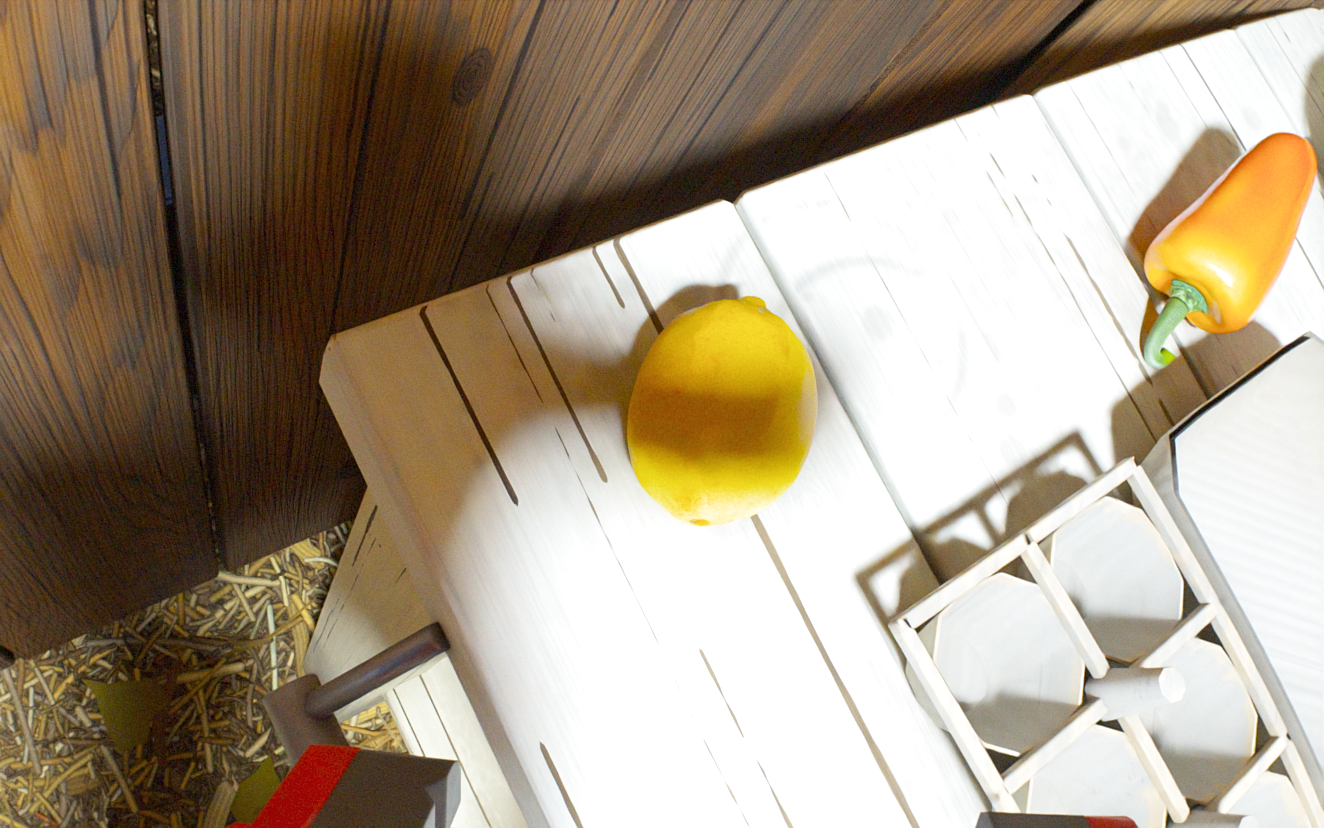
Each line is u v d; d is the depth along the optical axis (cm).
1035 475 38.5
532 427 33.0
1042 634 33.7
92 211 37.8
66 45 29.2
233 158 39.3
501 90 44.3
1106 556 36.7
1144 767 32.5
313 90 37.8
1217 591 35.4
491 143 48.3
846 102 66.0
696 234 36.9
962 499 37.2
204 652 107.1
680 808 31.0
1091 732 32.6
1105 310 41.9
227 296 49.7
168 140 38.7
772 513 34.7
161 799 101.8
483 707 31.5
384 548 48.7
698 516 30.3
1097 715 32.0
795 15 51.1
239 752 105.4
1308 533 40.9
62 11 27.8
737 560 33.8
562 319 34.4
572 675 31.1
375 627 59.3
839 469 36.0
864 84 64.6
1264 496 40.7
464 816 86.7
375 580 53.8
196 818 102.4
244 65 34.5
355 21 35.3
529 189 55.0
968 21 63.0
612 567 32.5
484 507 31.8
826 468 35.8
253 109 37.1
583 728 30.8
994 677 35.0
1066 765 34.4
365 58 37.6
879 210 39.8
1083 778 34.2
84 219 38.0
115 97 32.7
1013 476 38.2
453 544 31.2
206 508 81.5
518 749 30.3
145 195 38.7
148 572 90.9
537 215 58.8
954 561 36.4
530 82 44.8
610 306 35.1
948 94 74.7
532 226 60.0
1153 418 41.1
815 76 59.6
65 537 70.7
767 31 51.2
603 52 45.5
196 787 103.2
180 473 70.5
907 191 40.5
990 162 42.3
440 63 40.2
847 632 34.3
